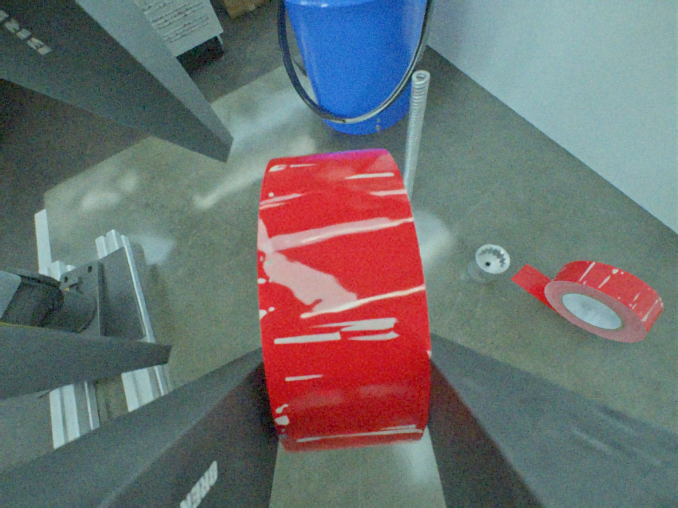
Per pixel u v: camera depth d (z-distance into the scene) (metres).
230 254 0.571
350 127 0.624
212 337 0.510
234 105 0.743
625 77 0.411
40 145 1.999
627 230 0.470
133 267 0.584
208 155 0.116
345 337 0.068
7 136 2.103
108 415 0.485
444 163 0.575
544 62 0.497
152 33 0.084
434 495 0.378
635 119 0.426
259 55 2.006
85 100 0.096
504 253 0.439
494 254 0.456
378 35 0.445
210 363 0.492
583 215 0.491
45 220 0.693
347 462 0.407
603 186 0.505
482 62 0.605
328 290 0.069
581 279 0.366
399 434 0.080
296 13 0.452
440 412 0.063
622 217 0.479
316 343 0.068
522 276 0.467
